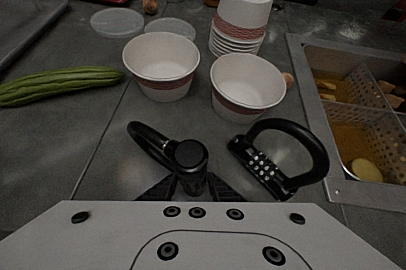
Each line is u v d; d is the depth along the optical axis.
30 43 0.302
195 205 0.081
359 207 0.220
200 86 0.301
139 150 0.227
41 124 0.231
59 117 0.239
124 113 0.255
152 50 0.284
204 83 0.306
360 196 0.222
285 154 0.249
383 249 0.198
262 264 0.050
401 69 0.432
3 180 0.191
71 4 0.391
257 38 0.311
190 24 0.403
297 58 0.369
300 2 2.190
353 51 0.411
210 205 0.081
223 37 0.309
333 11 0.536
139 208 0.077
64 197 0.189
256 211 0.077
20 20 0.336
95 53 0.315
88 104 0.256
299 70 0.348
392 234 0.208
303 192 0.222
